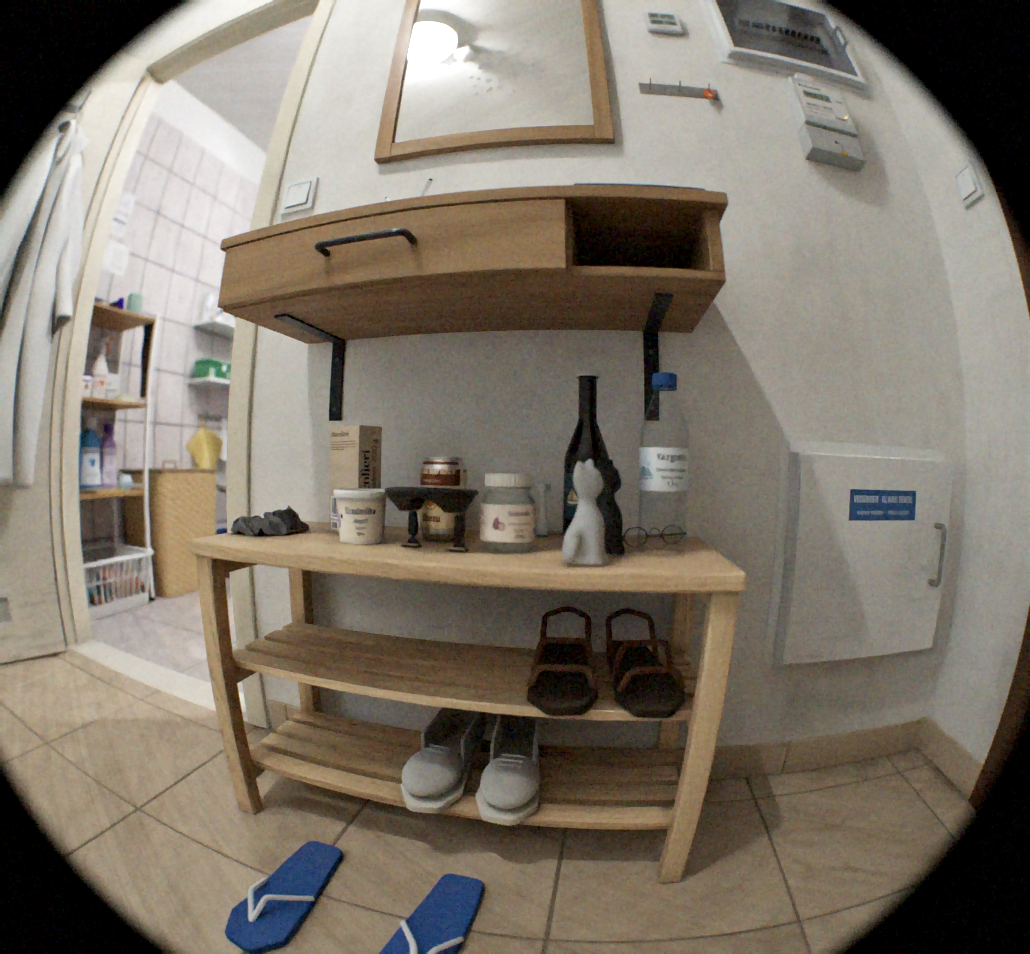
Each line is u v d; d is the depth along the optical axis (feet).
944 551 2.106
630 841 2.141
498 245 1.870
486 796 1.994
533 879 1.885
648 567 1.816
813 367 2.501
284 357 3.043
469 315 2.494
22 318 2.632
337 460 2.555
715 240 1.782
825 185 2.406
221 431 8.405
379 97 2.895
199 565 2.097
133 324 5.558
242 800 2.139
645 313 2.335
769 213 2.497
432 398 2.880
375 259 1.958
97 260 3.848
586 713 1.923
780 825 2.036
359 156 2.927
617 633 2.743
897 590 2.272
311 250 2.010
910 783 2.000
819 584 2.369
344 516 2.215
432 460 2.392
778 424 2.554
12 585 3.006
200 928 1.184
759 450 2.579
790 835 1.925
